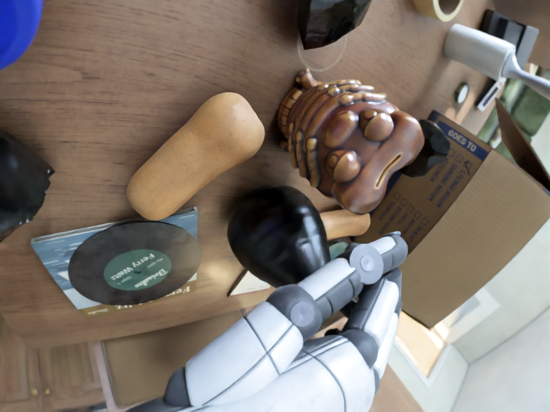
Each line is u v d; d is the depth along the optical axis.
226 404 0.079
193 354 0.499
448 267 0.352
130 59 0.144
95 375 0.922
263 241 0.243
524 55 0.286
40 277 0.214
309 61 0.217
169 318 0.422
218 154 0.176
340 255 0.146
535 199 0.246
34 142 0.139
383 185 0.193
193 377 0.088
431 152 0.295
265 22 0.172
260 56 0.192
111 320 0.337
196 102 0.194
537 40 0.308
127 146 0.187
